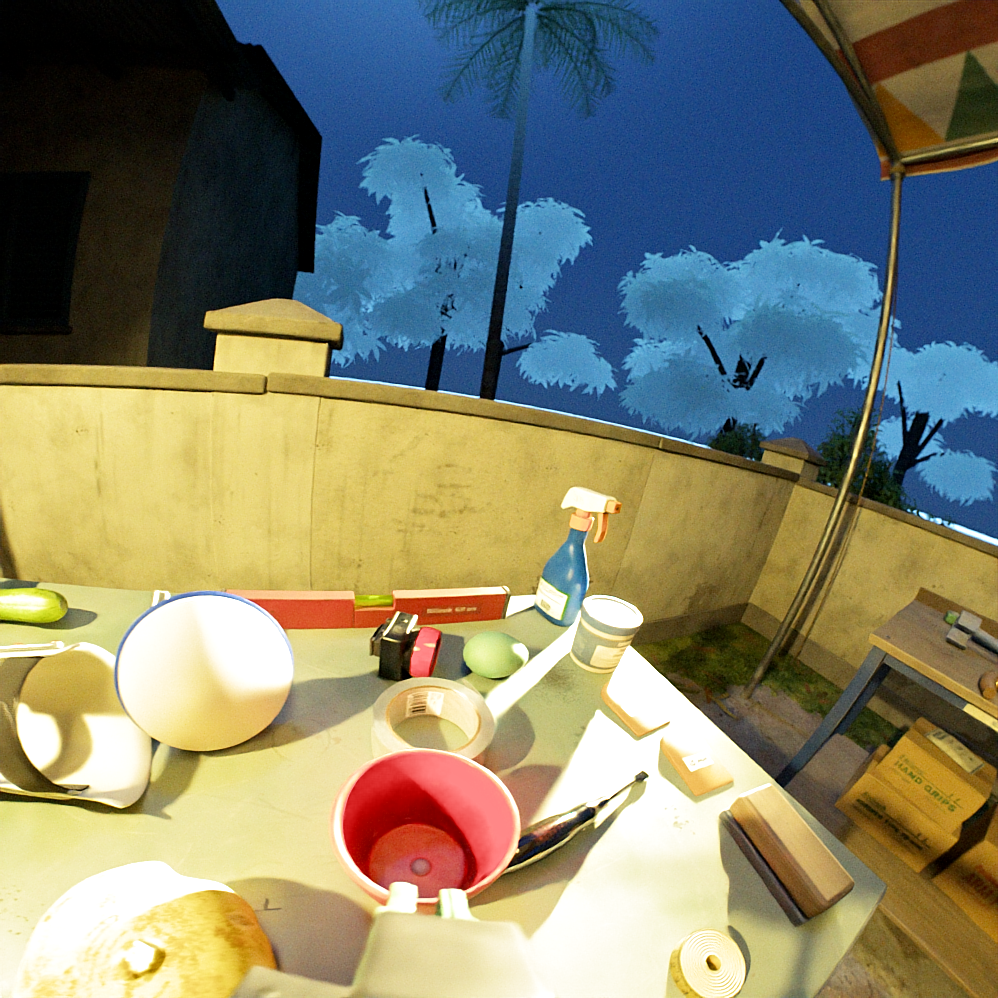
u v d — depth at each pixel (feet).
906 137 2.119
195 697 0.731
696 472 5.041
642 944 0.503
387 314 35.958
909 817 1.613
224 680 0.788
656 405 38.645
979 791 1.256
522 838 0.708
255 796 0.733
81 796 0.472
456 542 4.043
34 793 0.411
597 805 0.856
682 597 5.976
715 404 33.747
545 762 1.054
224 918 0.335
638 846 0.767
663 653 5.837
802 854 0.595
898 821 1.675
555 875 0.682
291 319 2.666
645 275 37.729
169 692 0.693
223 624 0.822
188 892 0.346
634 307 36.148
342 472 3.369
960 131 1.612
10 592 0.867
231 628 0.835
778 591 6.510
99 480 2.509
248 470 3.034
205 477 2.914
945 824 1.363
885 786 1.874
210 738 0.769
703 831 0.802
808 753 2.152
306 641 1.408
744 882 0.628
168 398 2.569
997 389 22.699
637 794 0.946
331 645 1.425
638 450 4.495
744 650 6.127
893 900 1.243
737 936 0.490
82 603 1.146
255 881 0.527
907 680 3.925
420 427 3.487
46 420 2.137
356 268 32.960
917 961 0.998
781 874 0.589
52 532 2.419
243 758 0.830
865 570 4.922
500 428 3.771
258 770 0.810
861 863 0.603
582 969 0.455
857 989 0.989
